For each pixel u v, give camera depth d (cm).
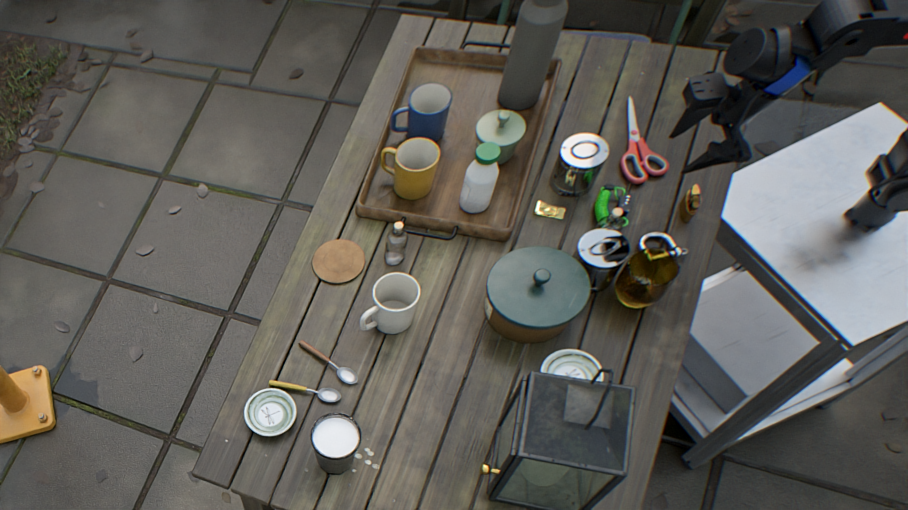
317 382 138.0
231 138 261.8
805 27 104.5
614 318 129.7
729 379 168.6
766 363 167.4
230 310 235.2
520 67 141.1
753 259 139.5
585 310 131.4
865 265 132.3
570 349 126.9
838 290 131.8
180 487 215.6
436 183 147.7
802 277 134.1
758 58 103.3
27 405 234.4
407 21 166.6
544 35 133.9
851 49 100.4
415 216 142.9
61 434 231.6
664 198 136.1
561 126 147.0
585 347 128.9
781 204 140.2
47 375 238.4
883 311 128.7
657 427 121.0
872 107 143.4
